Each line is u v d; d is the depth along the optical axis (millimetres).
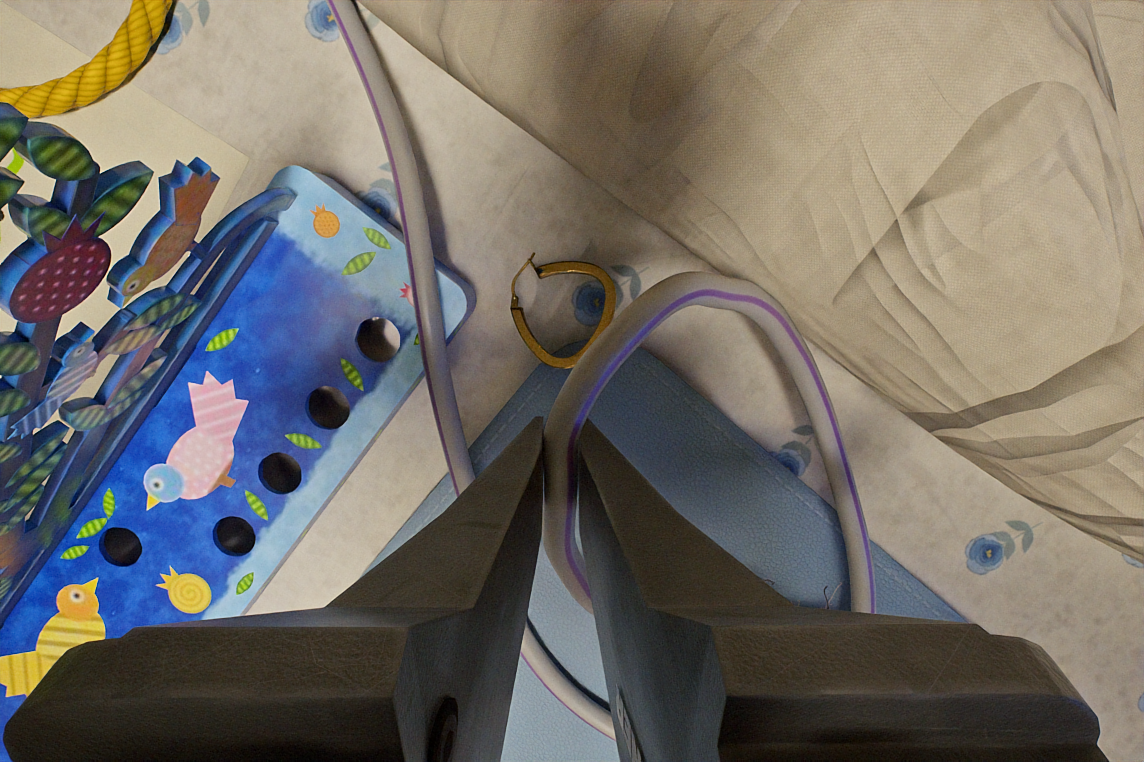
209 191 125
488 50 137
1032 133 103
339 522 198
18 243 187
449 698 63
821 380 154
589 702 196
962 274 110
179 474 174
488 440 189
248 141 181
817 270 126
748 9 109
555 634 198
